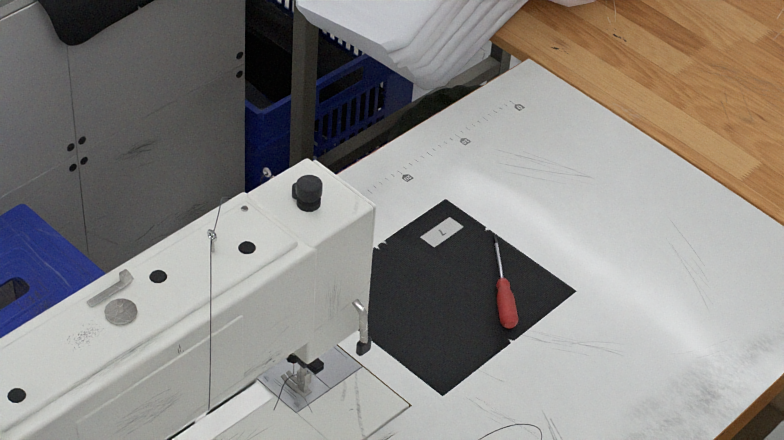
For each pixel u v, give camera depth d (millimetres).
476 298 1659
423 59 1866
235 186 2641
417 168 1804
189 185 2540
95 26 2102
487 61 2902
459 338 1615
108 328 1232
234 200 1358
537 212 1764
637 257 1722
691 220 1773
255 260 1300
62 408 1175
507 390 1569
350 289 1413
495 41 2012
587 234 1743
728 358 1620
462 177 1798
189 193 2552
